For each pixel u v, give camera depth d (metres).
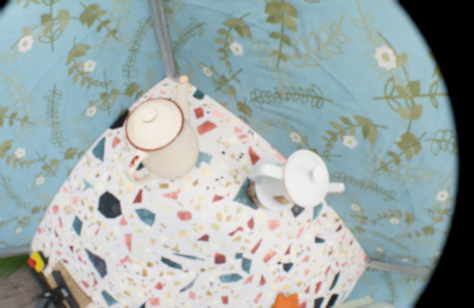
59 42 0.149
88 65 0.254
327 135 0.252
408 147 0.091
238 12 0.175
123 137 0.462
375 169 0.183
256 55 0.239
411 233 0.106
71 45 0.178
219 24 0.223
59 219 0.393
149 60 0.394
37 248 0.352
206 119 0.474
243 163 0.442
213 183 0.429
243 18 0.181
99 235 0.389
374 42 0.062
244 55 0.258
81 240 0.381
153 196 0.420
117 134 0.465
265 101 0.328
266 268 0.368
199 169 0.438
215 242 0.391
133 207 0.412
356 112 0.162
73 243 0.376
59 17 0.104
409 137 0.084
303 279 0.350
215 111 0.480
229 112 0.480
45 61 0.152
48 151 0.300
